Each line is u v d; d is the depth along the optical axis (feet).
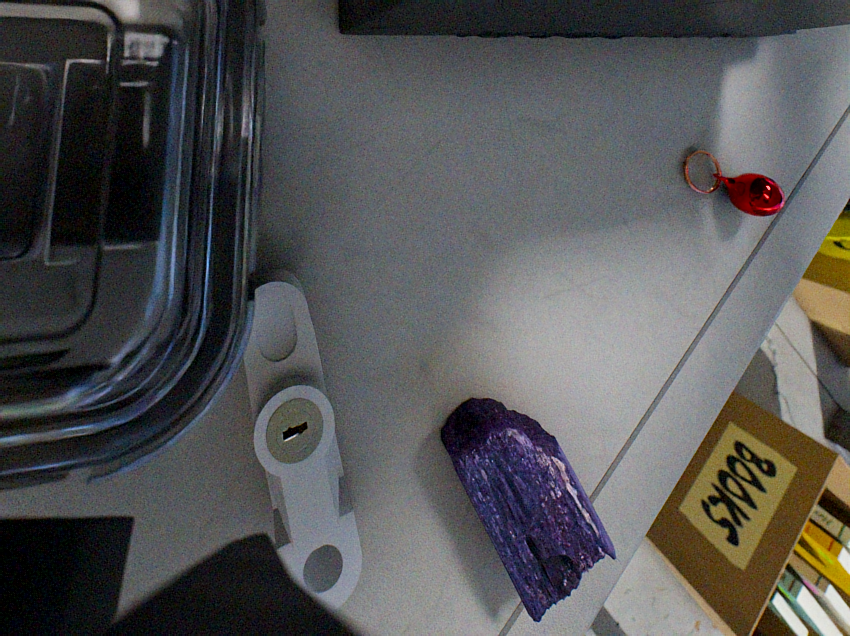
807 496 2.621
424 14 0.378
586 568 0.442
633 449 0.539
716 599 2.524
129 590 0.400
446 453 0.485
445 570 0.467
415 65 0.545
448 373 0.498
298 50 0.512
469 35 0.555
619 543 0.517
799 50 0.712
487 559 0.479
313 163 0.497
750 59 0.683
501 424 0.455
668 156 0.617
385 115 0.526
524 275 0.538
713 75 0.660
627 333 0.561
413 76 0.542
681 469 0.553
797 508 2.608
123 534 0.209
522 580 0.429
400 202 0.514
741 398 3.189
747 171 0.648
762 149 0.661
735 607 2.460
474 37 0.571
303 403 0.379
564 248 0.557
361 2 0.424
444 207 0.527
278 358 0.403
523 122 0.570
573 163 0.579
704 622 3.060
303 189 0.490
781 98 0.686
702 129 0.639
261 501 0.435
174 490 0.419
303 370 0.398
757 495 2.751
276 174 0.485
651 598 2.994
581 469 0.519
